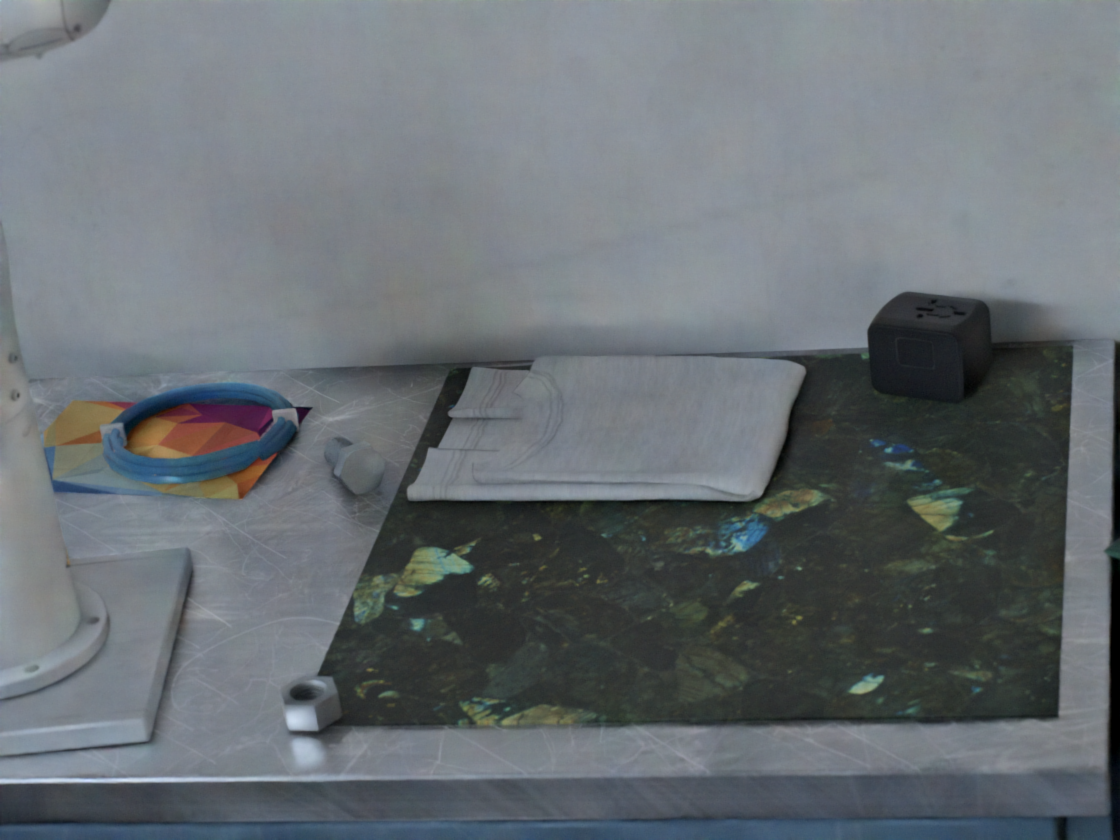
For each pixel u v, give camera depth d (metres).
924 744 1.594
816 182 1.975
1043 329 1.997
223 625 1.795
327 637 1.768
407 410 2.019
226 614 1.806
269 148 2.028
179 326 2.103
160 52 2.008
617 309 2.041
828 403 1.948
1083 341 1.988
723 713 1.639
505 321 2.059
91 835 1.684
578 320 2.050
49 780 1.669
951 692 1.630
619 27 1.947
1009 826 1.582
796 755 1.599
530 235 2.026
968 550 1.761
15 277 2.106
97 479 1.983
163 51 2.008
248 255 2.068
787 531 1.807
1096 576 1.723
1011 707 1.610
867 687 1.645
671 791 1.604
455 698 1.686
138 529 1.916
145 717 1.685
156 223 2.068
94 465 2.002
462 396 2.011
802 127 1.959
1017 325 1.999
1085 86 1.914
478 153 2.005
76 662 1.736
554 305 2.048
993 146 1.943
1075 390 1.928
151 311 2.101
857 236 1.988
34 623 1.727
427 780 1.627
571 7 1.946
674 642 1.711
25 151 2.059
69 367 2.133
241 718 1.700
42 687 1.726
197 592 1.834
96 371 2.131
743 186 1.985
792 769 1.588
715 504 1.847
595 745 1.631
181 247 2.074
